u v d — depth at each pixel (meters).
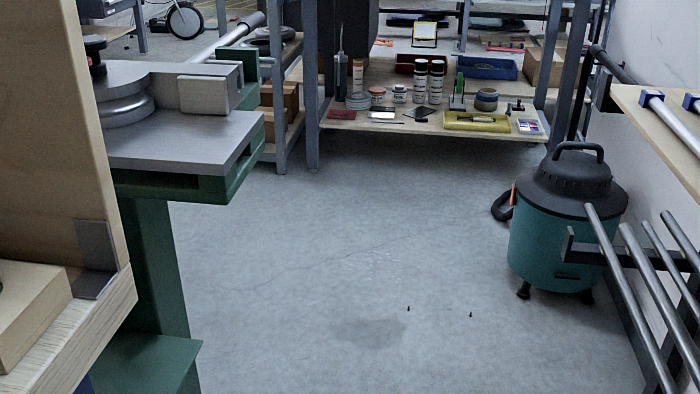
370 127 2.489
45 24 0.354
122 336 0.793
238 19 5.531
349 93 2.738
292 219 2.227
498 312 1.753
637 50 1.758
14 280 0.390
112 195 0.429
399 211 2.292
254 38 2.515
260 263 1.966
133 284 0.473
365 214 2.268
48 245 0.447
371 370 1.537
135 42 4.704
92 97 0.391
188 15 4.673
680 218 1.388
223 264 1.957
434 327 1.691
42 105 0.384
